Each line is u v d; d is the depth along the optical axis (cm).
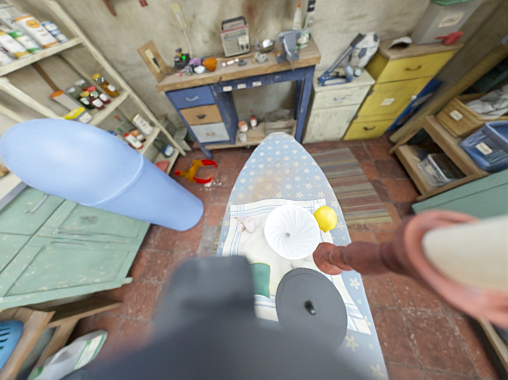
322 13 97.9
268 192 38.9
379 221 109.9
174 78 104.5
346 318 22.9
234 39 99.8
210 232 129.0
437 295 7.6
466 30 101.2
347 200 122.7
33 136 48.2
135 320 102.7
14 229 63.4
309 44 94.5
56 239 75.6
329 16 98.9
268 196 38.2
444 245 7.7
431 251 8.3
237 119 171.1
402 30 102.9
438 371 70.0
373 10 95.5
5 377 61.6
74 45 93.1
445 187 94.2
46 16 94.4
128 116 143.7
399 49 94.5
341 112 127.3
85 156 55.5
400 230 9.4
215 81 97.6
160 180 89.7
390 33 104.6
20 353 65.4
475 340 73.0
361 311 23.6
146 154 167.8
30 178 50.6
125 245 110.5
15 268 63.6
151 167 85.4
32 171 49.4
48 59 95.1
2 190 62.6
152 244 132.3
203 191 155.6
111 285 100.9
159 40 115.2
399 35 105.2
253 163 45.6
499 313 6.6
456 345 73.1
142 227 124.8
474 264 6.6
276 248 23.2
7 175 69.1
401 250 8.9
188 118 127.6
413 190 118.2
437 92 125.6
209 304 5.3
